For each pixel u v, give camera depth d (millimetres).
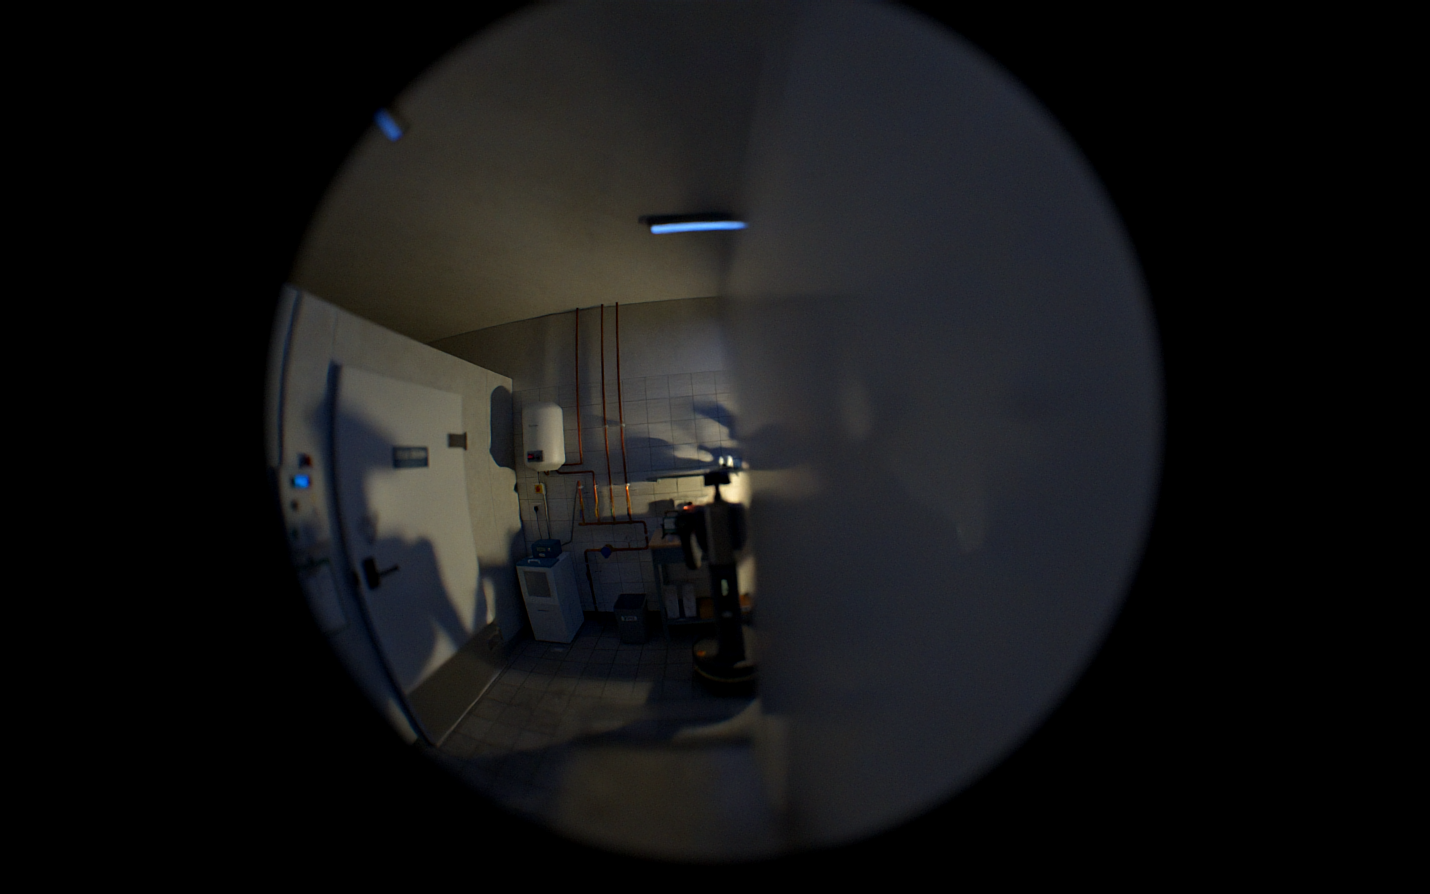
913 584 148
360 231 867
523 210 1338
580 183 1264
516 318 2661
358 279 1213
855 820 122
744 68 730
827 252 228
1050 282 61
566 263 1973
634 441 2707
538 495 2600
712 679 1535
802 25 136
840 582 250
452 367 1775
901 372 160
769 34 567
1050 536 66
